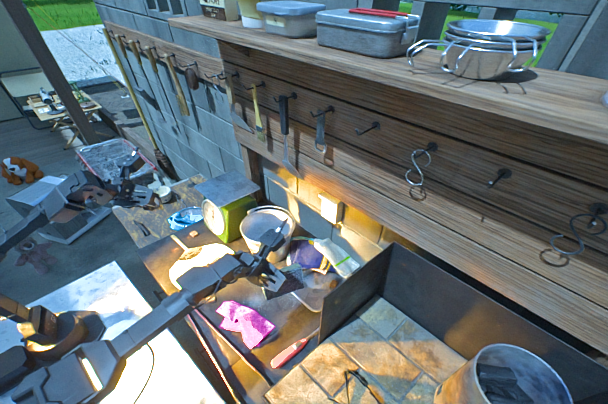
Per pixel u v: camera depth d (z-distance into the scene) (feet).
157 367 2.803
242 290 3.454
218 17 2.617
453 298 2.484
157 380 2.716
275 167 4.049
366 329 2.957
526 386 2.129
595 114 1.038
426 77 1.357
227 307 3.200
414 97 1.849
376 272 2.830
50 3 43.417
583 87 1.268
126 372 2.766
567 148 1.427
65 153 10.620
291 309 3.271
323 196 3.314
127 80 6.360
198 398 2.607
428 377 2.620
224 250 3.919
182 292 1.796
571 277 1.722
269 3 2.087
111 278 3.582
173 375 2.750
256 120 3.099
